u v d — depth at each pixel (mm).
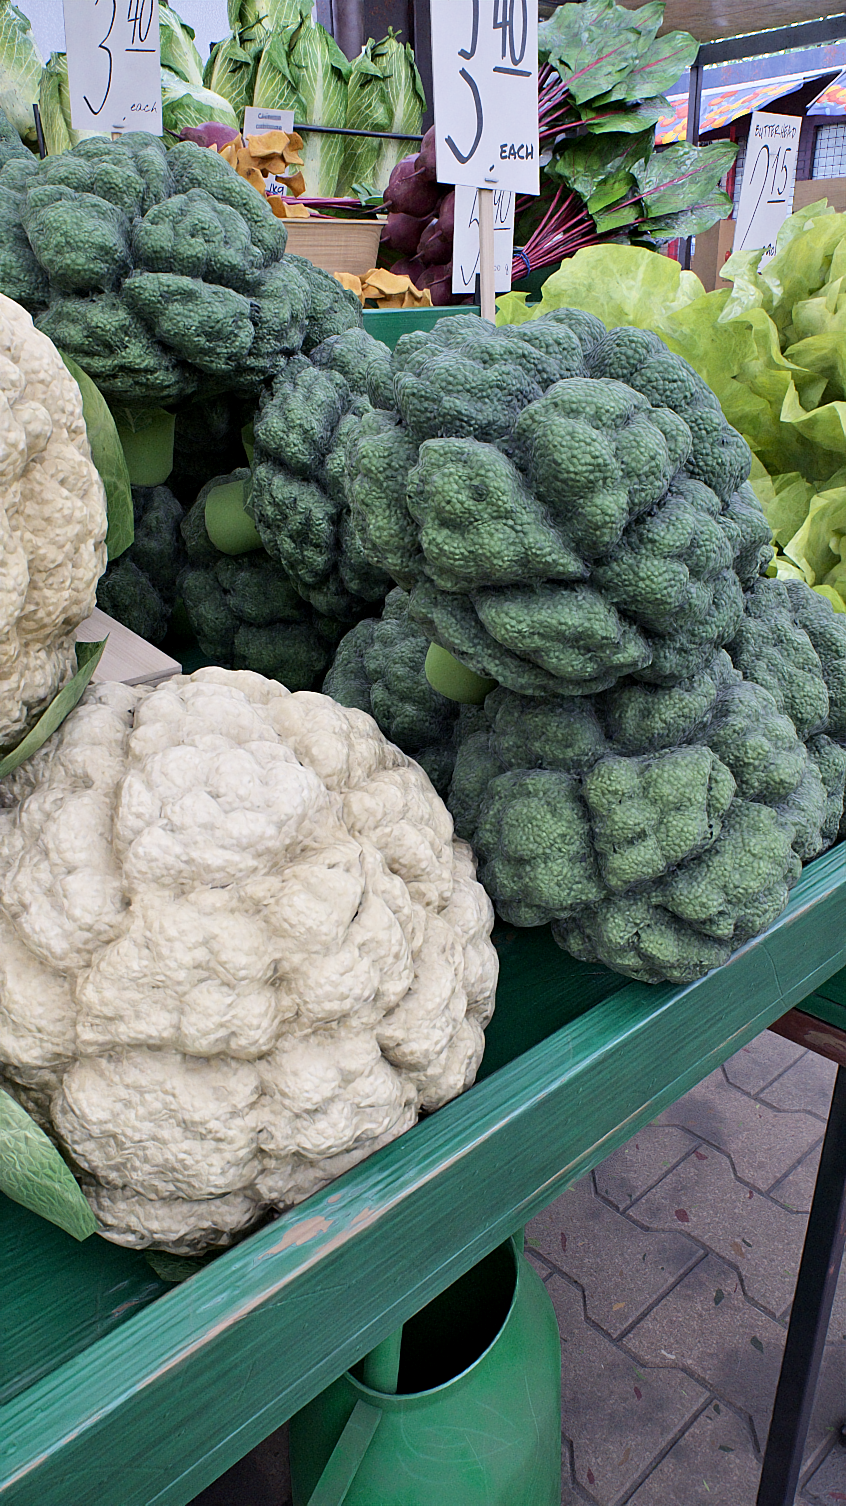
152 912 281
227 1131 290
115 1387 253
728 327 787
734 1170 1348
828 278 733
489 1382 792
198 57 1983
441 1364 1047
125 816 290
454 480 311
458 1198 328
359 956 294
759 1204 1295
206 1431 282
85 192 463
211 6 3004
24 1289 324
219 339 461
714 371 801
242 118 1621
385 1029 305
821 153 8882
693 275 829
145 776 296
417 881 330
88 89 983
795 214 767
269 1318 280
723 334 785
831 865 465
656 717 373
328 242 1145
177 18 1971
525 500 316
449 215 1186
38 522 290
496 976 364
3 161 895
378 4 3352
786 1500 882
